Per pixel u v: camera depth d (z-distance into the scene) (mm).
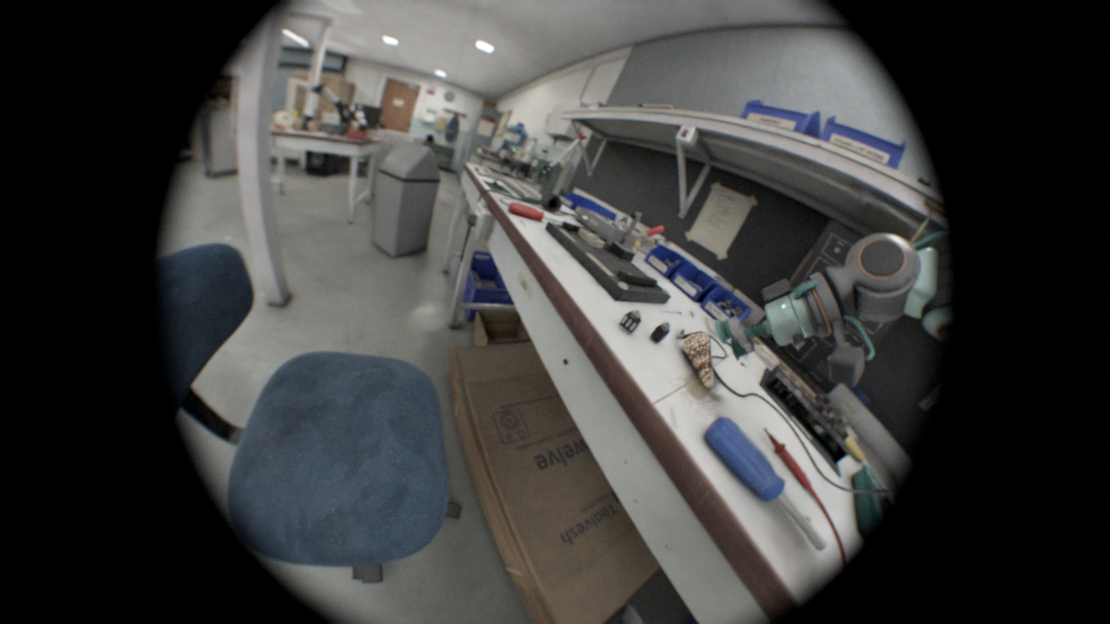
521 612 308
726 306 551
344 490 206
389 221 1373
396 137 1994
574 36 1350
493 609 298
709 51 745
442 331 1176
